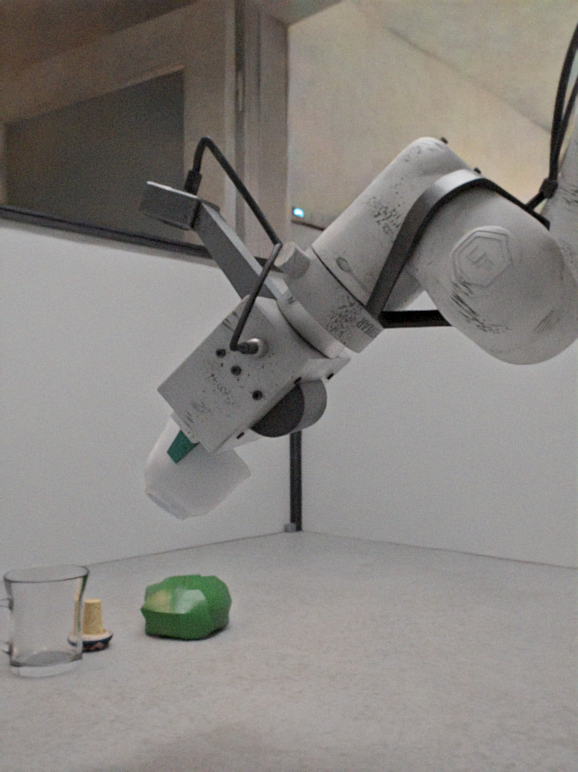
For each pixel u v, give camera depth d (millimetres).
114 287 1344
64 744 588
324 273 474
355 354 1567
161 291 1420
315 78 3827
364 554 1373
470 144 5019
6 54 2719
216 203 1802
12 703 672
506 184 5397
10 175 2247
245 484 1562
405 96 4446
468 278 409
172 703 670
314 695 687
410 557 1342
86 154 2075
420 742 588
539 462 1287
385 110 4286
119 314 1350
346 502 1572
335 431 1598
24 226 1222
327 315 475
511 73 4943
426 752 571
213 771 542
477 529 1363
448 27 4349
